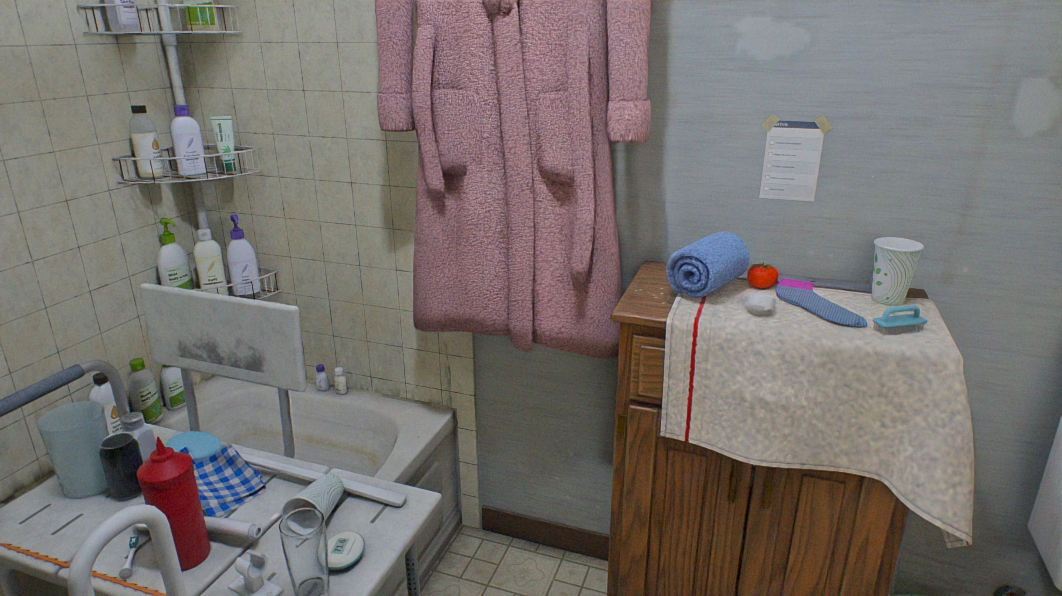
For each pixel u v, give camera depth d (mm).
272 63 1634
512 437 1789
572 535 1821
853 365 1090
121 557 1166
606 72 1277
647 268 1437
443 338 1744
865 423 1118
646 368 1227
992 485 1406
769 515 1245
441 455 1788
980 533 1450
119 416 1506
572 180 1333
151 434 1435
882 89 1228
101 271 1613
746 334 1138
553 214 1388
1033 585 1450
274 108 1677
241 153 1759
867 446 1132
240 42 1645
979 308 1299
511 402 1751
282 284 1867
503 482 1853
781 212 1361
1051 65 1133
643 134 1254
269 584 1100
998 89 1169
